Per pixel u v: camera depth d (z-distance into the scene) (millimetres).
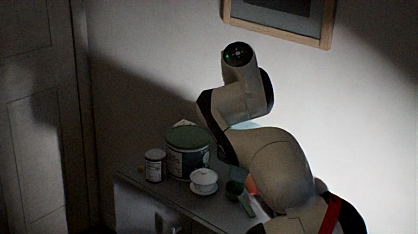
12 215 2448
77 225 2798
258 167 947
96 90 2566
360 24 1543
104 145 2679
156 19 2117
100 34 2398
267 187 909
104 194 2836
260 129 1022
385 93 1561
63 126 2511
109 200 2821
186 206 1751
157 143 2379
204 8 1926
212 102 1173
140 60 2268
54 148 2514
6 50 2164
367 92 1598
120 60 2362
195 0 1943
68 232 2763
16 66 2222
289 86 1784
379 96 1576
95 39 2435
